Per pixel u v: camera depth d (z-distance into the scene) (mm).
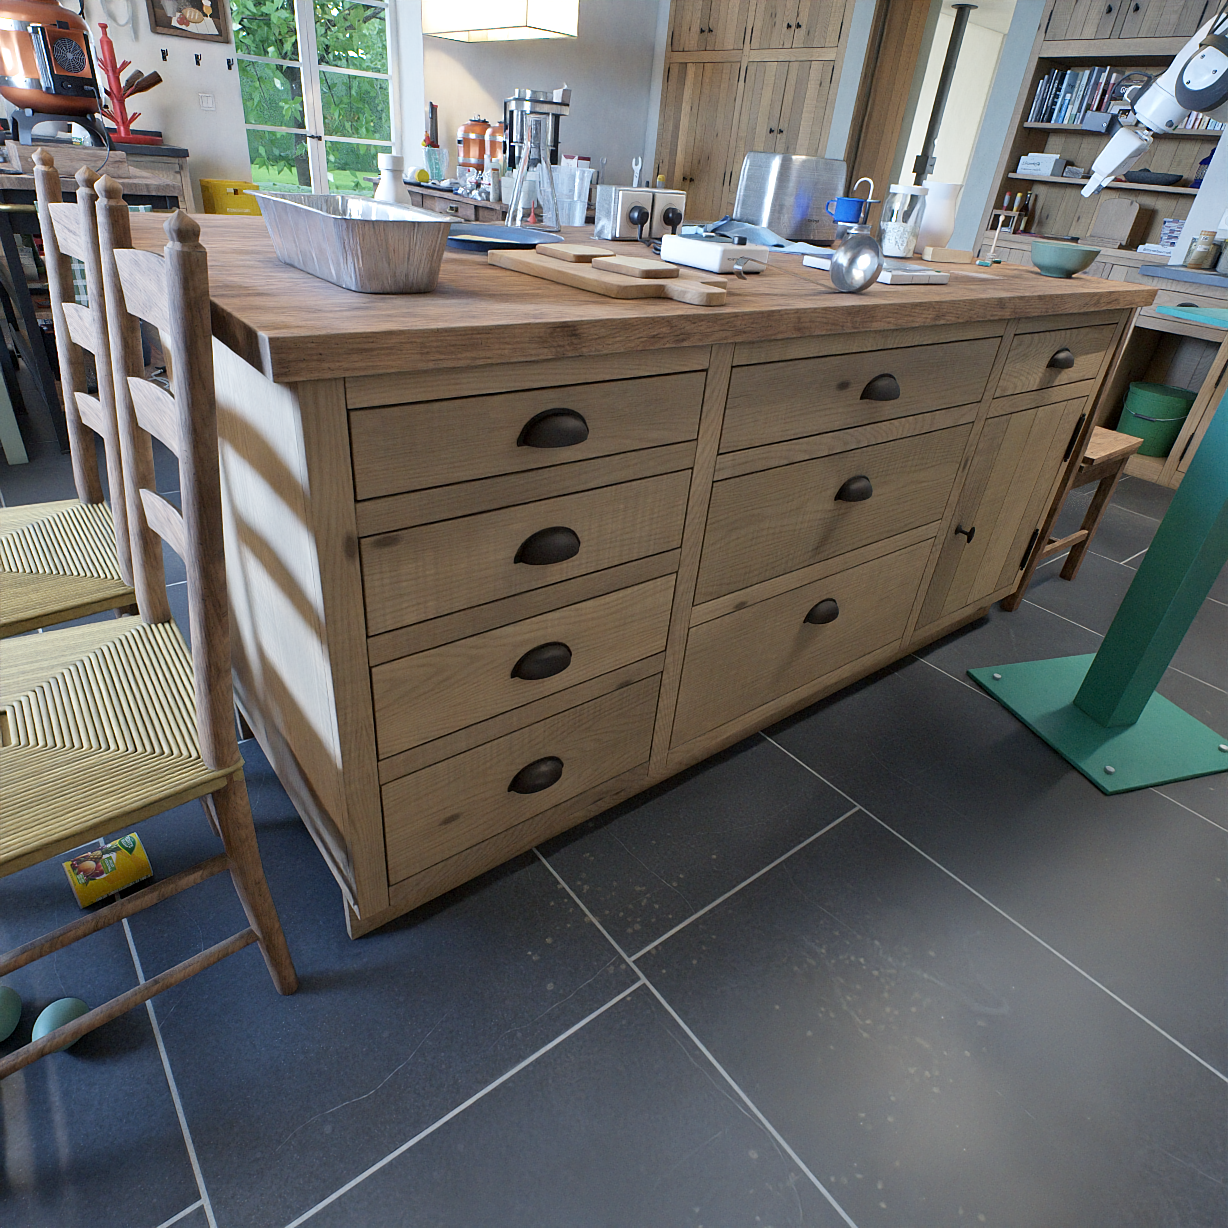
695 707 1412
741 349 1065
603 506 1036
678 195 1646
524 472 930
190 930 1183
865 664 1791
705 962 1213
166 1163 919
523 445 907
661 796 1519
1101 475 2274
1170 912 1381
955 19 7876
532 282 1038
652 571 1161
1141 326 3400
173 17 4480
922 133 8913
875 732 1754
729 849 1417
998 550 1984
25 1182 891
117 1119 955
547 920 1253
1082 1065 1123
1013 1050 1133
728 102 5982
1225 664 2158
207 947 1161
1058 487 2139
